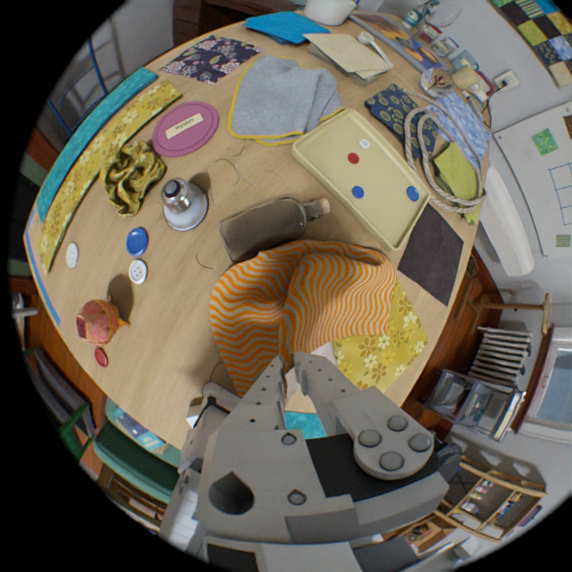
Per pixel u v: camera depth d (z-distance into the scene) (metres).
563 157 0.505
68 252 0.079
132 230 0.128
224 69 0.172
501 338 1.478
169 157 0.149
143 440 0.251
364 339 0.225
